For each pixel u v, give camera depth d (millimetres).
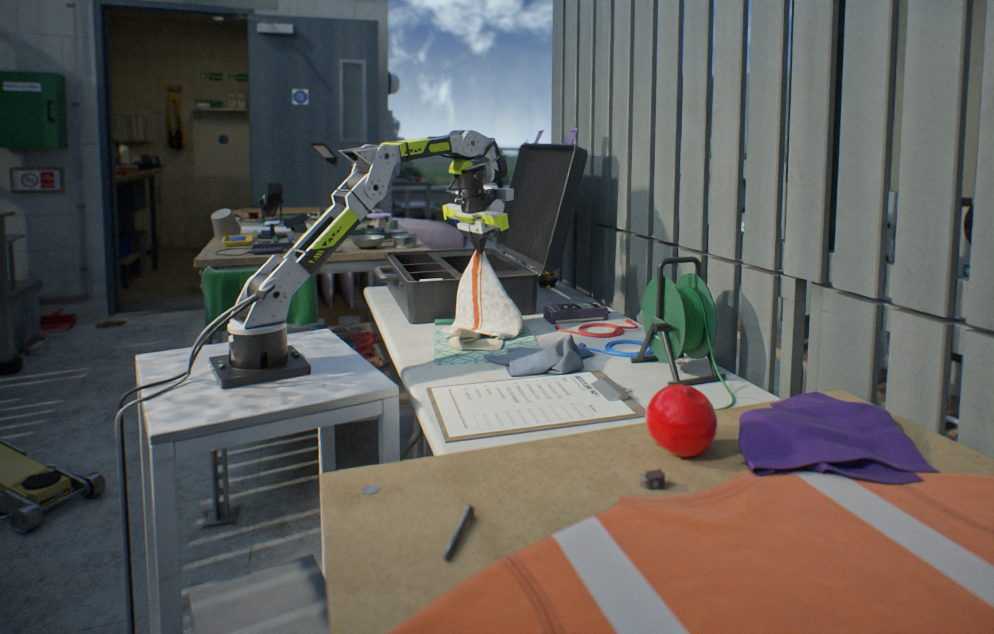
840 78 1123
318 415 1036
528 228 1981
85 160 4335
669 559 600
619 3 1775
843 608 537
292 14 4737
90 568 1832
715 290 1392
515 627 511
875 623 520
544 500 708
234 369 1126
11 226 4213
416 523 659
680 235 1516
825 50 1086
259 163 4680
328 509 680
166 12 4494
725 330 1361
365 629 512
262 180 4694
